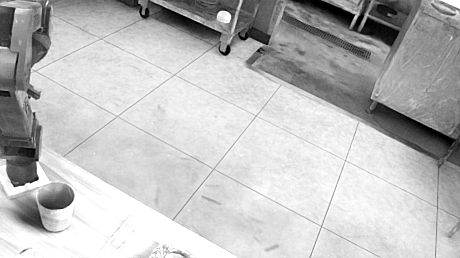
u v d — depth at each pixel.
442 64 2.580
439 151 2.830
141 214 0.873
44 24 0.773
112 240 0.805
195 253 0.798
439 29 2.481
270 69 3.100
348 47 3.883
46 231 0.779
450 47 2.501
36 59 0.820
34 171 0.836
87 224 0.818
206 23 2.969
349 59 3.649
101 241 0.796
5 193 0.819
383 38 4.349
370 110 2.969
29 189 0.832
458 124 2.926
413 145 2.794
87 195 0.873
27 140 0.768
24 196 0.827
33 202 0.822
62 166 0.916
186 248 0.799
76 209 0.838
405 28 2.780
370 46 4.049
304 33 3.840
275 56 3.295
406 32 2.587
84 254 0.764
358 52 3.865
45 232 0.777
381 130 2.834
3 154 0.791
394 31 4.650
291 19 4.034
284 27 3.824
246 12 3.286
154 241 0.829
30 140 0.769
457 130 2.847
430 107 2.732
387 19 4.180
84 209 0.844
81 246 0.776
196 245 0.849
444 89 2.637
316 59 3.458
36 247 0.747
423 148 2.803
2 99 0.611
